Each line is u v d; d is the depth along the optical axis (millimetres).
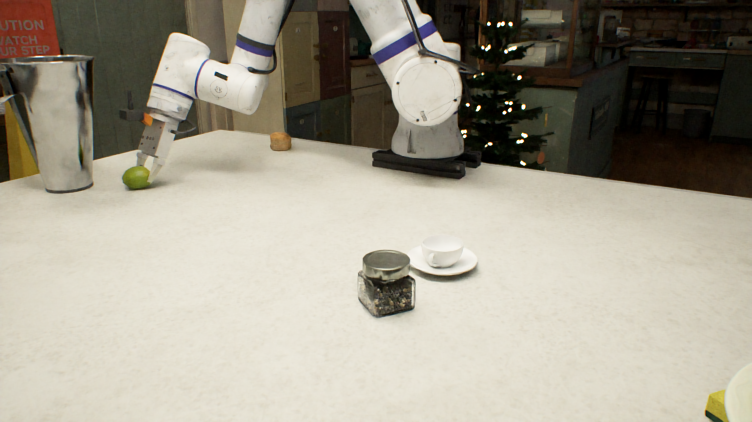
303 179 1419
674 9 5891
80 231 1084
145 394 620
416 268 889
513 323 760
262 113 3549
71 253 985
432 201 1252
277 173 1472
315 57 3594
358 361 678
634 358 683
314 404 604
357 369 663
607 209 1198
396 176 1443
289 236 1058
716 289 852
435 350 700
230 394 620
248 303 814
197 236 1059
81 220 1142
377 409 596
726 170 4540
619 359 681
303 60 3523
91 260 957
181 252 988
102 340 723
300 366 669
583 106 3040
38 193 1314
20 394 621
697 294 837
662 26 5988
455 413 590
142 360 681
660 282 874
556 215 1164
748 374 441
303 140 1866
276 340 722
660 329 745
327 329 747
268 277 894
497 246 1010
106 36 2918
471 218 1148
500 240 1037
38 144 1252
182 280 885
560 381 641
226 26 3493
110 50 2950
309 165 1549
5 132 2015
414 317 776
